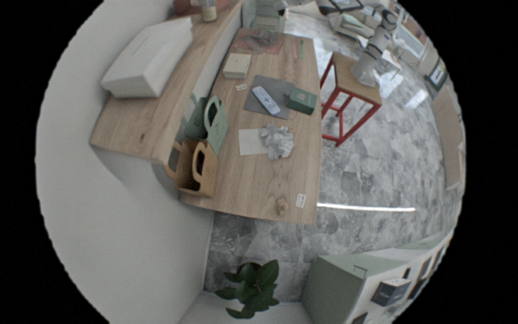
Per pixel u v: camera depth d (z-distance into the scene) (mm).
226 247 1449
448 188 1326
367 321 418
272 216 702
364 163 1678
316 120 836
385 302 363
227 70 862
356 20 1938
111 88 208
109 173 304
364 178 1627
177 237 752
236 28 1082
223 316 897
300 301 1246
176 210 728
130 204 395
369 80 935
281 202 703
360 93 934
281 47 1016
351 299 582
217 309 996
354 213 1519
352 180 1624
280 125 826
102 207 276
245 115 842
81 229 189
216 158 723
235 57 897
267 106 827
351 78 974
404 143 1762
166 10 310
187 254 904
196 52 273
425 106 2054
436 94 2342
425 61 1878
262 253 1431
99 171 268
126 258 346
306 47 1027
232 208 713
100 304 122
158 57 200
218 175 755
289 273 1362
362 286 560
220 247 1448
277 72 934
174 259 712
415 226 1389
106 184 294
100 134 226
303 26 2490
